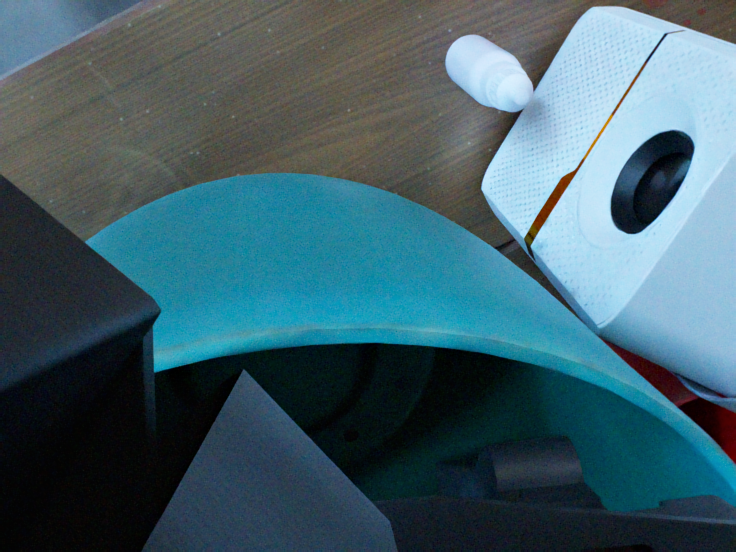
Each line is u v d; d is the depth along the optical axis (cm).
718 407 46.3
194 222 25.3
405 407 47.3
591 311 29.2
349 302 18.4
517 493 17.3
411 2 37.8
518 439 41.4
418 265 21.9
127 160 39.0
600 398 32.7
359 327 17.2
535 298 23.4
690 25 40.5
